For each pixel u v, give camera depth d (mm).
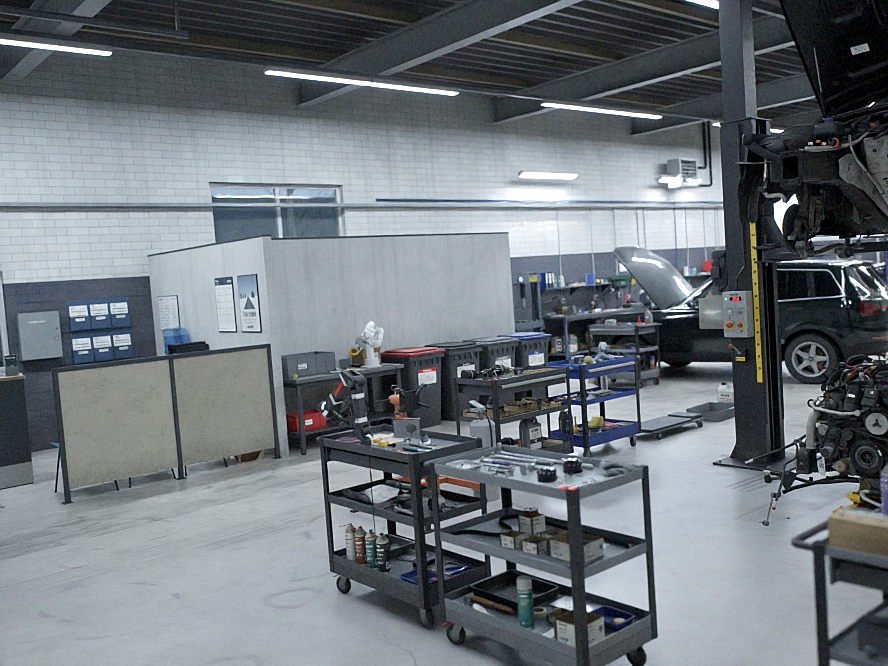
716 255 7198
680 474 6887
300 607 4595
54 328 10206
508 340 10668
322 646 4076
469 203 14703
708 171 19502
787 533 5243
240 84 11892
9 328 9980
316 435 9698
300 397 8757
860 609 4061
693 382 12053
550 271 16047
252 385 8539
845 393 5159
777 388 7072
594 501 6271
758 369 6936
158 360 7900
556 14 10732
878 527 2408
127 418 7726
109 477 7623
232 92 11813
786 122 19219
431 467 3929
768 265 7087
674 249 18644
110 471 7629
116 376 7661
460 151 14565
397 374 9572
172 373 7987
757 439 7003
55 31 8318
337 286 9877
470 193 14718
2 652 4276
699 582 4547
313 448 9125
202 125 11528
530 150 15685
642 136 17885
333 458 4660
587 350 15817
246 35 10688
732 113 6961
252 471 8174
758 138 5408
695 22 11618
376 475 7628
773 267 7010
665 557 4970
